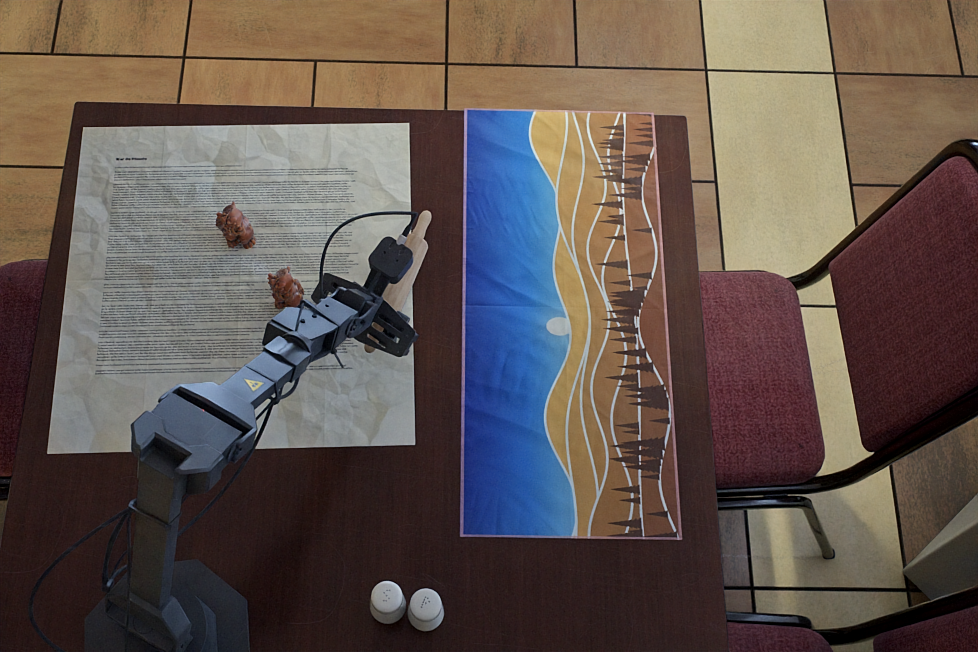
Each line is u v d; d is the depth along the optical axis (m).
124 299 1.734
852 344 1.959
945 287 1.735
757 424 1.980
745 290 2.083
